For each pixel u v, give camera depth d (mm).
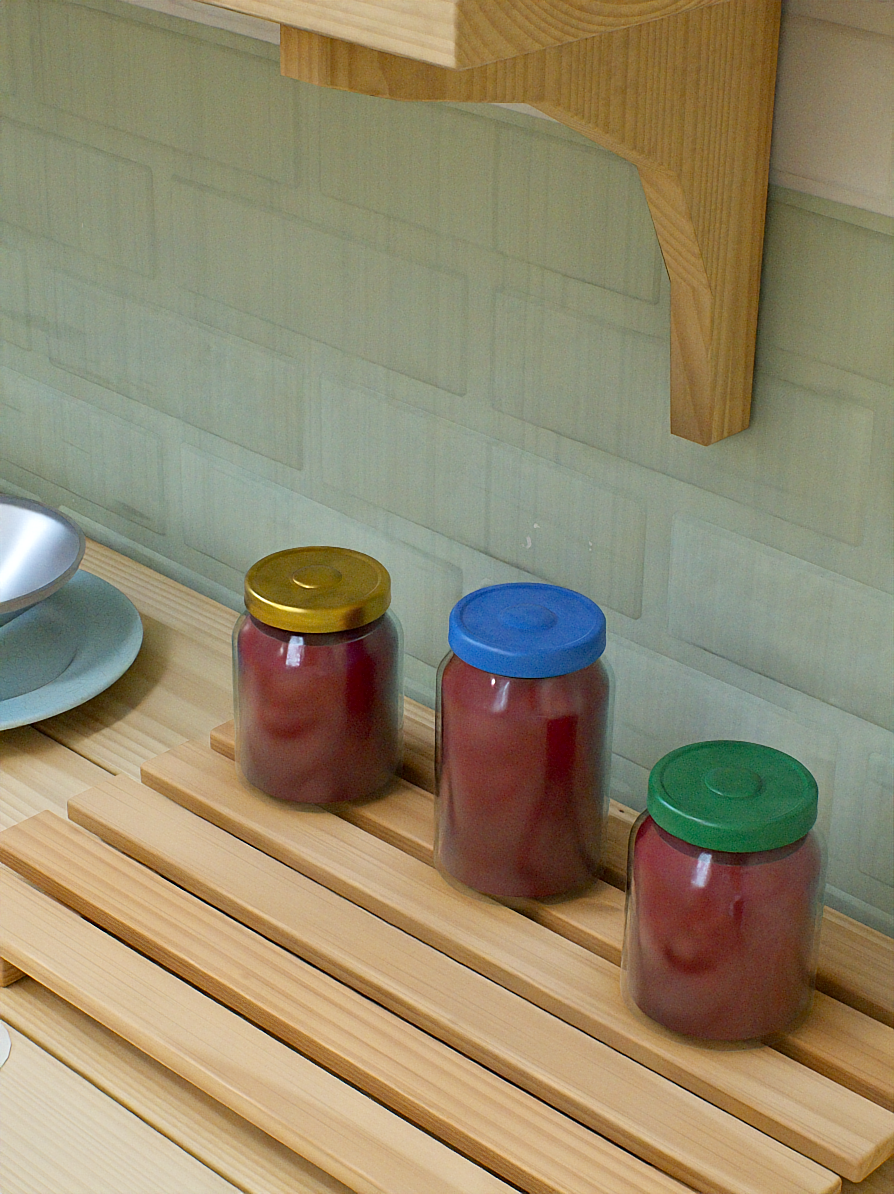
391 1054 936
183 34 1210
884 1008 970
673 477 1074
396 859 1056
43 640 1272
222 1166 920
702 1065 933
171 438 1326
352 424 1212
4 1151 925
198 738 1199
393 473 1202
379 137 1132
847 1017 961
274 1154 926
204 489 1316
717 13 916
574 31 723
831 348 987
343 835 1073
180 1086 961
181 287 1276
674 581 1091
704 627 1087
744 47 935
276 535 1285
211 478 1309
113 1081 963
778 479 1030
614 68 883
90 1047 982
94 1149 926
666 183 939
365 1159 882
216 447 1301
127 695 1236
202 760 1127
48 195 1329
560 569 1141
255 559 1304
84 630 1261
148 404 1328
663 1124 902
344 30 719
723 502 1058
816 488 1016
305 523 1264
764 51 946
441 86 820
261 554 1299
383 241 1157
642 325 1058
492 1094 916
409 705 1231
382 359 1181
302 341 1222
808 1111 910
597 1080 924
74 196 1312
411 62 806
